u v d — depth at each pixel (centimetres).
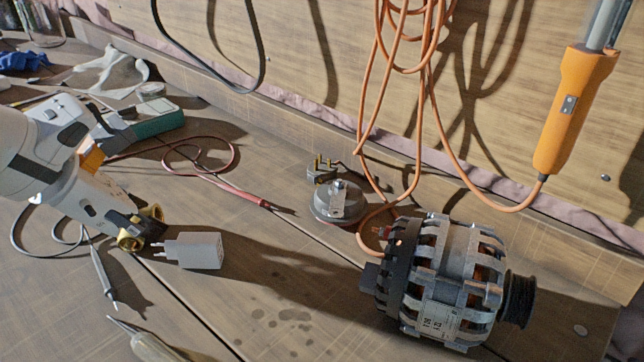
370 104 66.5
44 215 66.2
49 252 59.6
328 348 48.2
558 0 43.7
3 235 62.3
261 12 74.2
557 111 42.2
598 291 55.5
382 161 71.6
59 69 117.5
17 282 55.1
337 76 68.7
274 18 72.7
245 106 91.9
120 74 112.5
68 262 58.2
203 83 99.4
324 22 65.7
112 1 110.1
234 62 85.8
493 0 47.9
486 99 53.4
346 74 67.2
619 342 60.2
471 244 44.0
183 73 103.7
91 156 50.2
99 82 107.6
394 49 52.8
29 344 47.8
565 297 55.1
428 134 61.6
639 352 59.6
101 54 128.5
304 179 76.0
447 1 51.5
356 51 63.9
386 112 65.0
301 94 76.3
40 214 66.4
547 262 58.8
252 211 68.2
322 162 76.4
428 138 61.9
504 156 55.1
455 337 44.0
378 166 72.7
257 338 49.1
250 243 62.1
